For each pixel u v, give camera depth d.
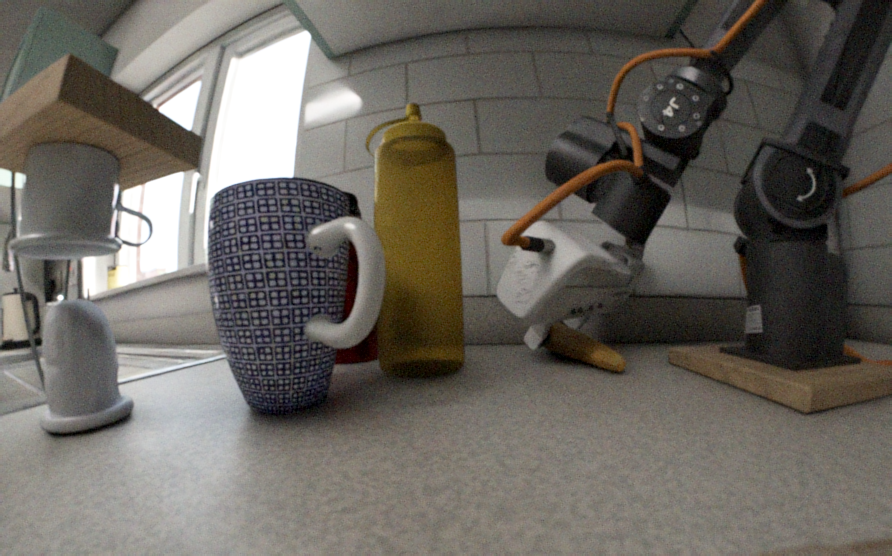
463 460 0.102
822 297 0.099
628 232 0.203
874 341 0.183
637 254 0.279
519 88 0.339
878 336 0.176
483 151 0.365
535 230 0.206
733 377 0.135
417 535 0.064
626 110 0.310
